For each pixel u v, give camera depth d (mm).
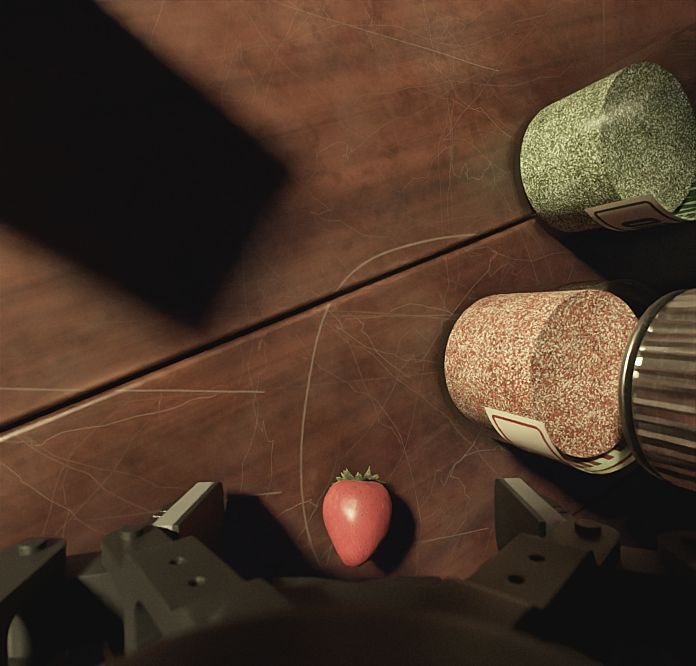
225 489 162
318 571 177
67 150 140
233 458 162
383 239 182
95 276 144
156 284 151
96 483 146
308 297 171
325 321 174
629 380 123
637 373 120
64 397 142
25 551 98
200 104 154
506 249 207
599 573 88
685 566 89
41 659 95
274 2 162
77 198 141
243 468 164
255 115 161
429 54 188
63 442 142
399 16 182
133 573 83
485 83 199
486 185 201
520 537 89
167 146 151
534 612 64
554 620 69
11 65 134
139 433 150
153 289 150
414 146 186
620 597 96
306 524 174
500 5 201
